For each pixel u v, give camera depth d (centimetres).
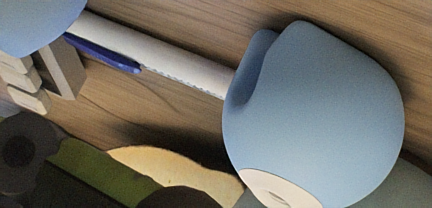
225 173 46.7
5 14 29.4
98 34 40.6
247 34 36.5
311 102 31.6
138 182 18.9
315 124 31.6
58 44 43.1
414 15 29.8
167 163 49.8
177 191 18.6
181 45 40.4
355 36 32.8
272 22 34.7
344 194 32.8
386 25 31.1
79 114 56.8
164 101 47.8
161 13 38.4
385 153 32.7
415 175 38.4
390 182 37.7
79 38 40.8
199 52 40.2
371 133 32.0
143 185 18.8
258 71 34.2
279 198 34.0
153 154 50.7
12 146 19.7
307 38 32.6
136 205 18.6
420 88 34.0
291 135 31.7
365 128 31.9
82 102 54.3
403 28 30.8
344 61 32.4
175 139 52.6
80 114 56.7
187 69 39.6
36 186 19.3
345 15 31.8
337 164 31.9
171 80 44.7
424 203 37.9
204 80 39.4
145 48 40.1
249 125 32.5
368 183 32.9
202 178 47.8
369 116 32.0
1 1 29.1
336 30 33.0
